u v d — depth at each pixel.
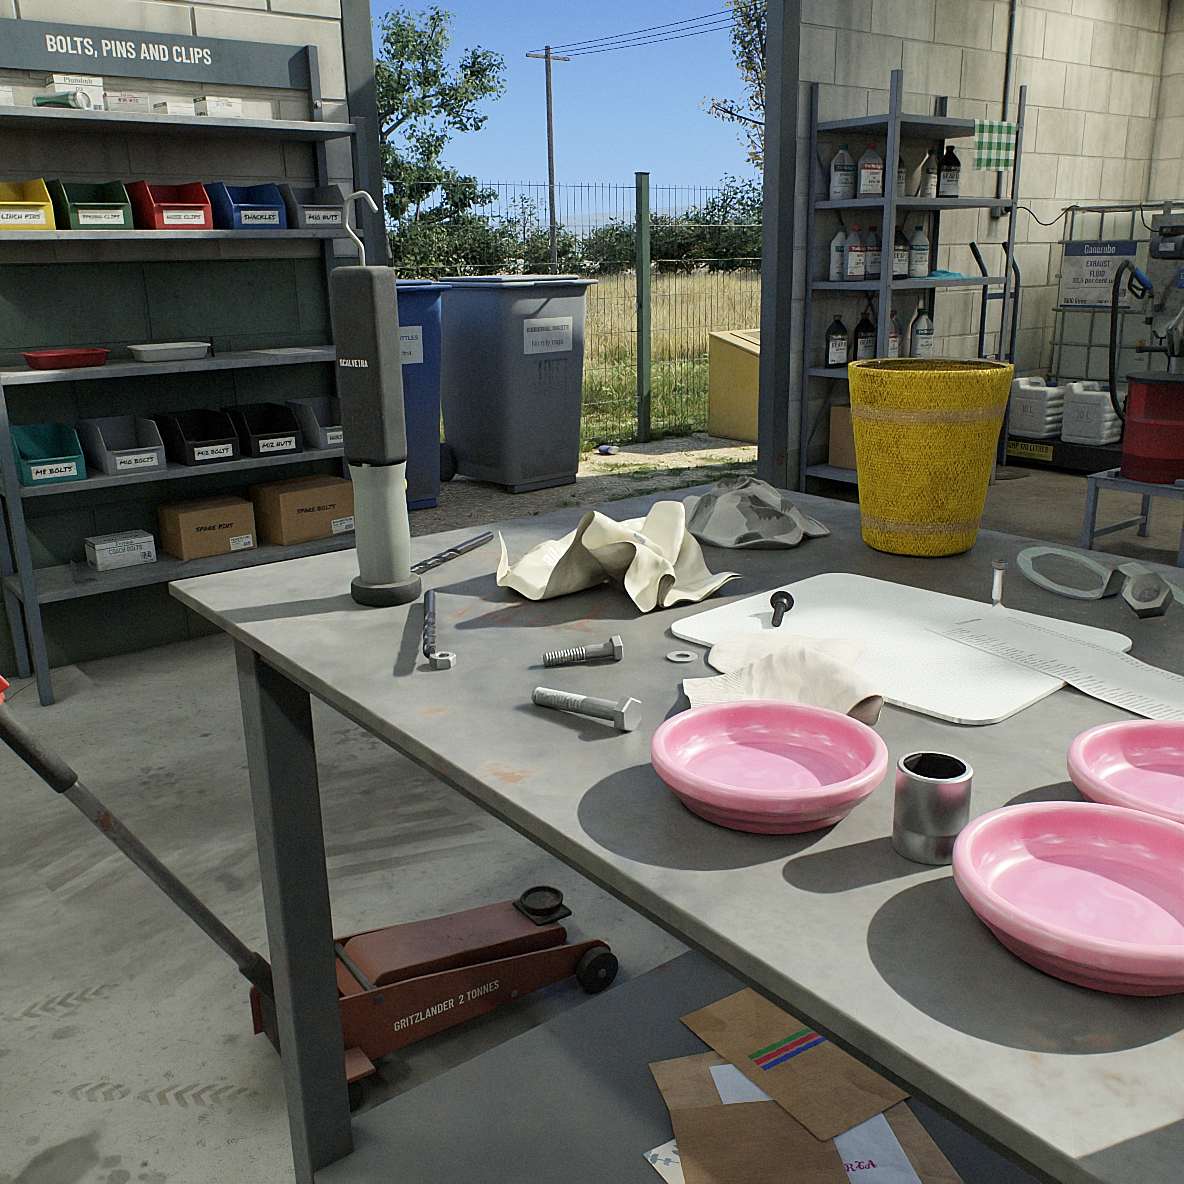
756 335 7.109
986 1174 1.160
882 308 4.807
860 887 0.523
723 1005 1.425
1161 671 0.775
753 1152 1.188
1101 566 0.990
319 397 3.571
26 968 1.891
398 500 0.947
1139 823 0.519
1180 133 6.488
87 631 3.329
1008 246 5.270
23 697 3.075
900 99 4.579
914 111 5.316
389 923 1.999
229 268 3.356
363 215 3.259
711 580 0.969
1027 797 0.605
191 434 3.353
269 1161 1.476
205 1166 1.470
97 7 3.003
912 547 1.066
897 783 0.546
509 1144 1.211
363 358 0.905
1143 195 6.674
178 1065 1.656
